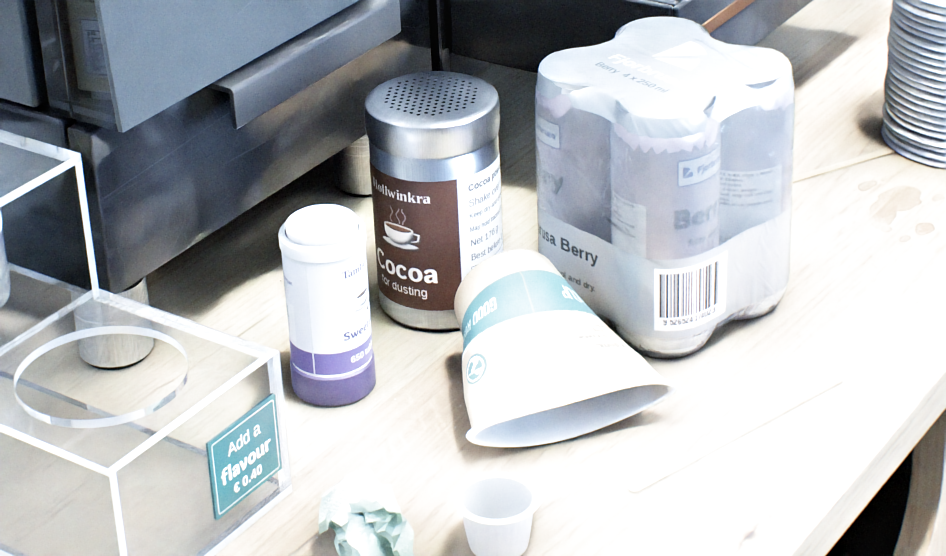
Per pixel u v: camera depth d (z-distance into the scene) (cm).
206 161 102.3
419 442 95.8
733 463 92.7
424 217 101.7
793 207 114.5
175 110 99.5
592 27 110.7
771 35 136.7
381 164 101.9
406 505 91.4
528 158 122.3
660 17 105.8
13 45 95.5
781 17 118.0
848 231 111.6
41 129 96.7
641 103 96.4
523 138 124.8
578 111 99.2
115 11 91.7
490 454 94.6
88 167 95.8
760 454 93.2
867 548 134.2
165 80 95.1
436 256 102.6
